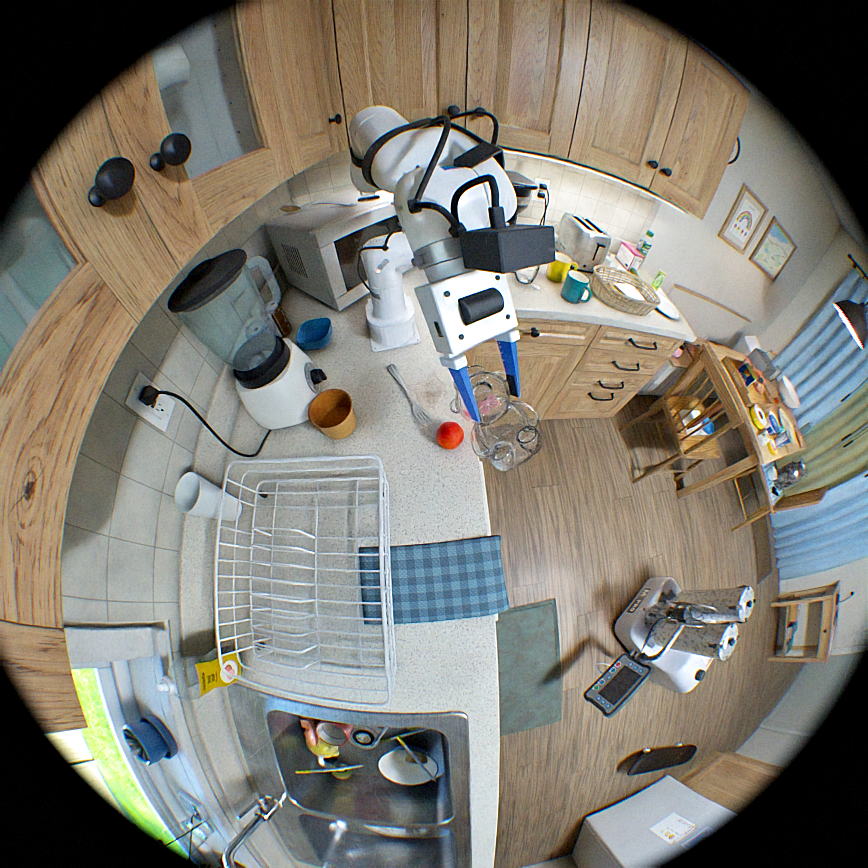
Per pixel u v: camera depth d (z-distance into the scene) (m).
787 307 0.759
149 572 0.277
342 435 0.564
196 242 0.147
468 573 0.455
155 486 0.336
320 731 0.373
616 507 1.378
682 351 1.257
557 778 0.635
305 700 0.341
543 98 0.287
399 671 0.381
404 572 0.461
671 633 0.710
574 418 1.631
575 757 0.704
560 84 0.224
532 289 0.805
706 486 1.112
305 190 0.734
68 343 0.052
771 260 0.540
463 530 0.494
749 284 0.832
